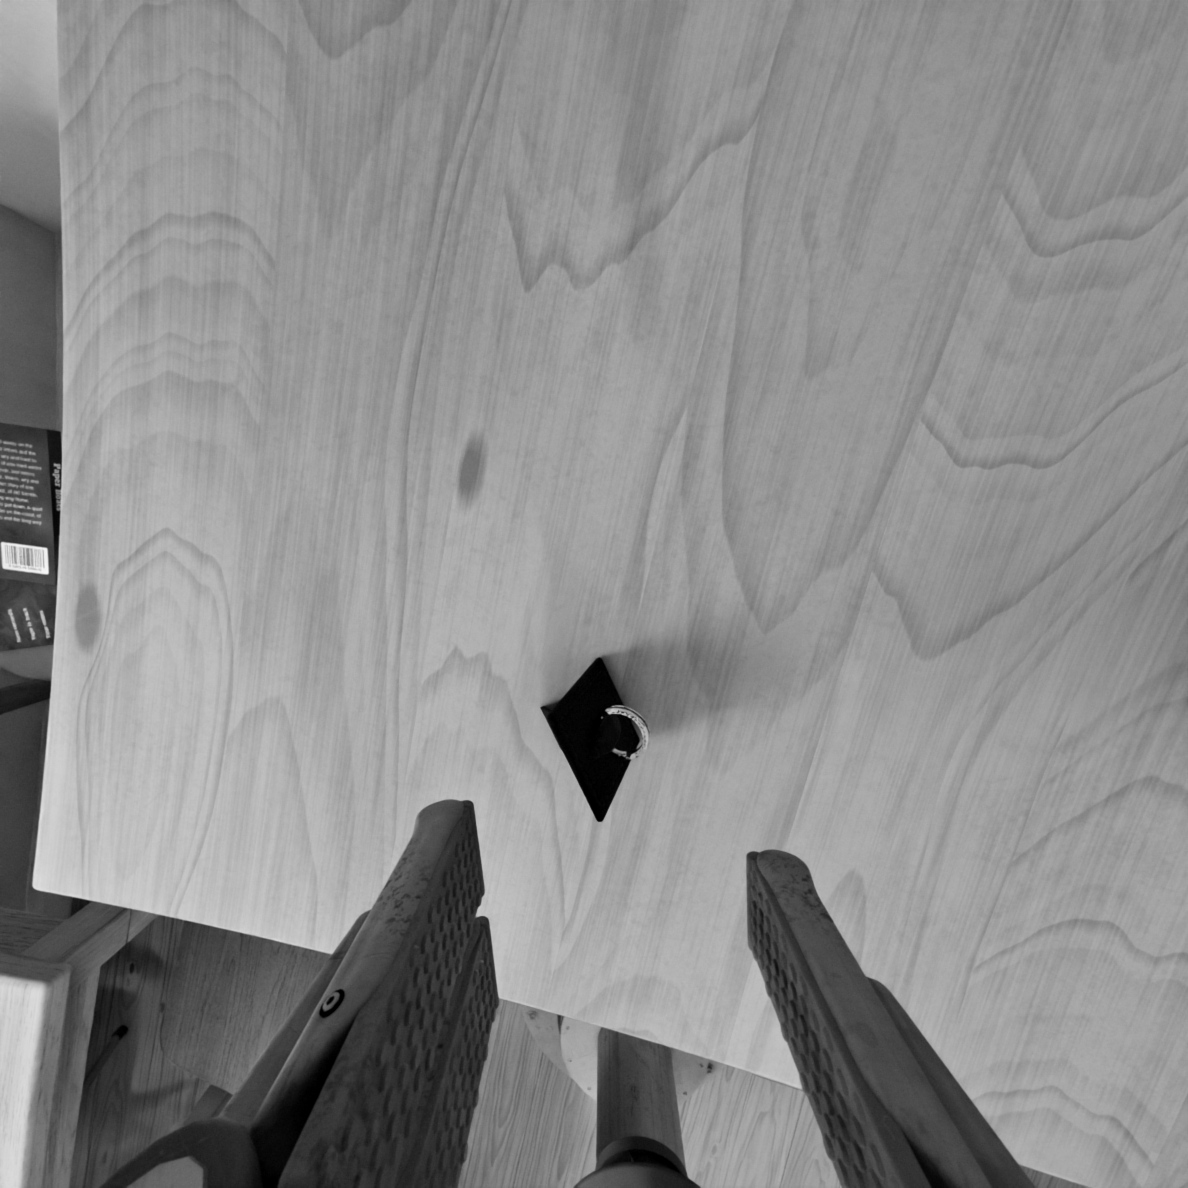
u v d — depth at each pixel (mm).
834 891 229
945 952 229
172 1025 849
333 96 199
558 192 197
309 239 207
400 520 221
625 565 216
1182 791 210
